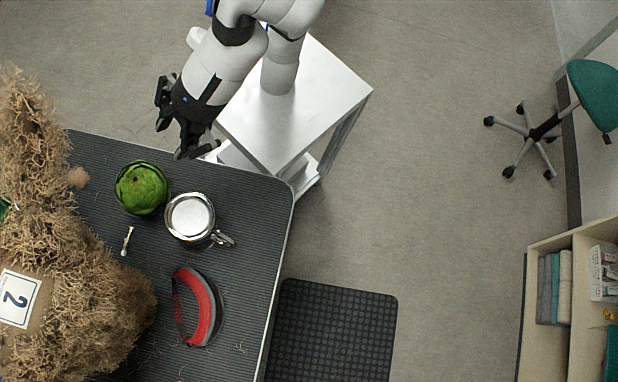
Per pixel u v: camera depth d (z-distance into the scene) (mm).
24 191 377
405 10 2325
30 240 377
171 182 888
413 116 2061
